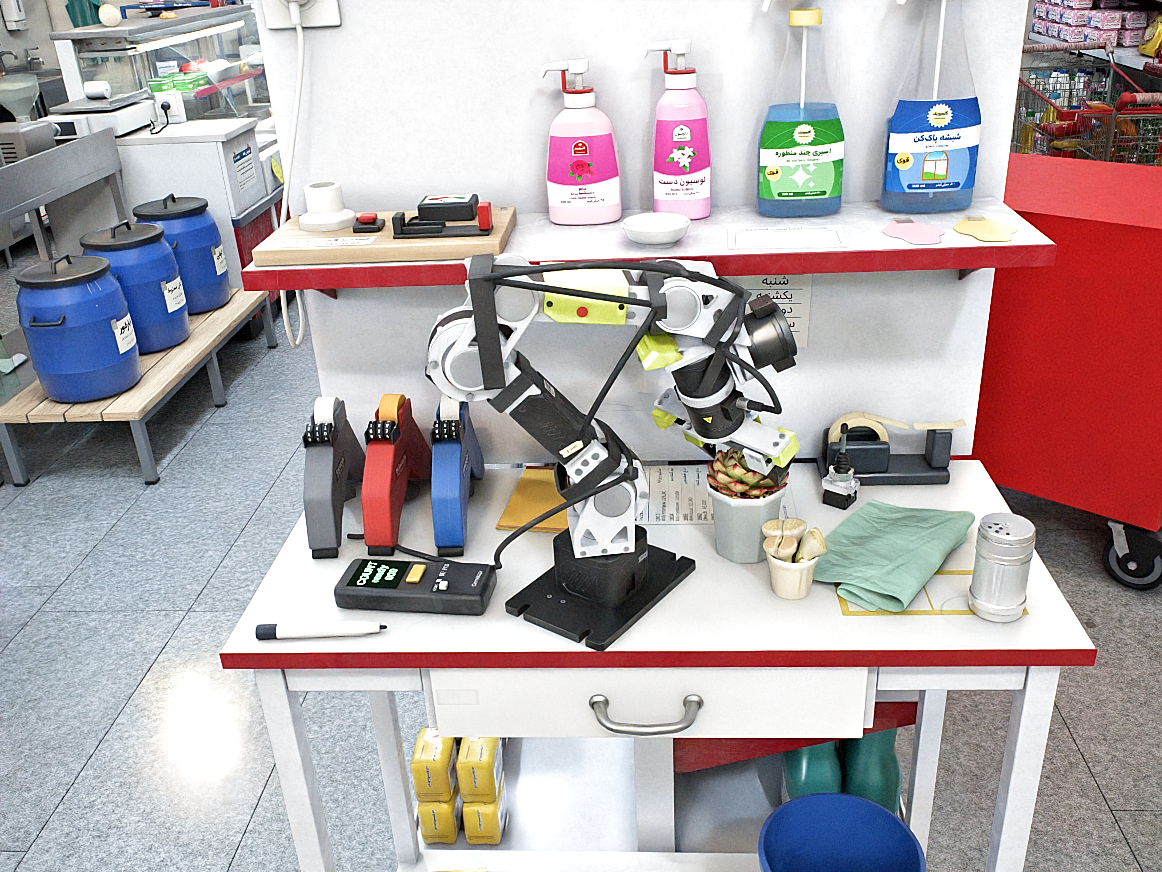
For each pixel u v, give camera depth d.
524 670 1.054
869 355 1.292
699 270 1.015
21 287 3.212
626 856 1.645
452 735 1.098
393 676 1.090
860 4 1.118
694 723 1.071
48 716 2.357
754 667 1.036
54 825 2.060
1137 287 2.296
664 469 1.359
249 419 3.782
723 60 1.151
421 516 1.283
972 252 1.024
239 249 4.344
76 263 3.319
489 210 1.085
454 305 1.295
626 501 1.032
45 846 2.013
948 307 1.259
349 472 1.287
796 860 1.453
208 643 2.574
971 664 1.007
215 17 5.241
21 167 3.525
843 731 1.064
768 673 1.038
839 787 1.678
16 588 2.844
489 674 1.059
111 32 4.368
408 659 1.045
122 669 2.498
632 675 1.049
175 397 4.004
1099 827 1.923
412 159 1.219
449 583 1.098
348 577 1.119
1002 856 1.143
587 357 1.315
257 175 4.526
